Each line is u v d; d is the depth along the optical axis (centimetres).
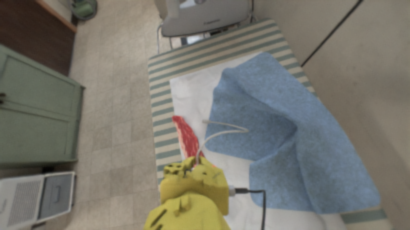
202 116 33.3
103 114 152.6
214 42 39.9
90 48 194.6
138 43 176.1
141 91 151.0
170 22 41.7
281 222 24.1
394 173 28.5
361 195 22.9
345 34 30.8
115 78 165.7
